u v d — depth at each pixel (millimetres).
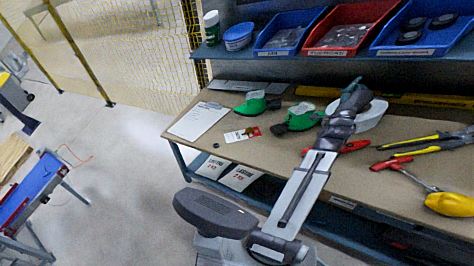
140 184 2474
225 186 1753
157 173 2397
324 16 917
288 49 956
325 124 925
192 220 708
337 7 867
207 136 1411
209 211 686
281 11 1002
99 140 3210
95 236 2565
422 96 879
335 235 1285
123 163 2752
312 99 1141
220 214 669
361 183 914
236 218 646
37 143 4314
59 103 4422
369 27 827
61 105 4338
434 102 866
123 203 2511
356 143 953
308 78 1151
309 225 1369
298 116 1047
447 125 838
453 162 796
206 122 1451
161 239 2083
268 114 1242
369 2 804
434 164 820
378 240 1182
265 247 914
